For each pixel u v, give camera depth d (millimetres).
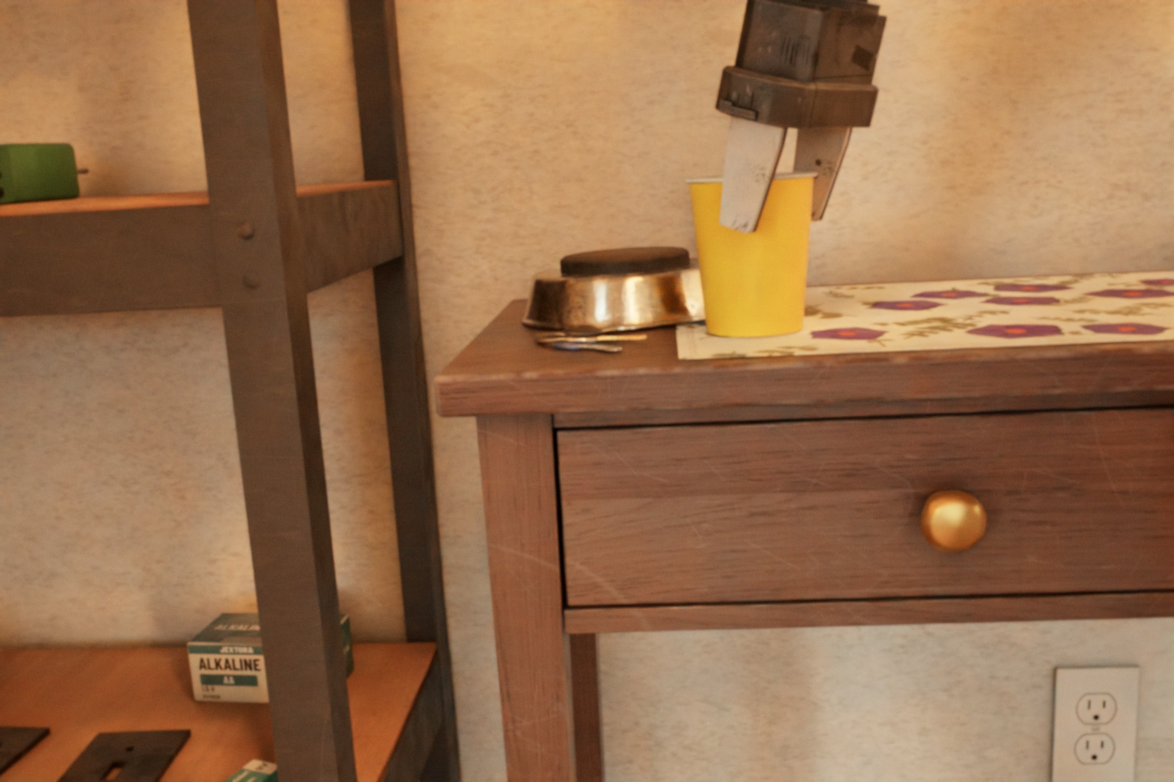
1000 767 1017
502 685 675
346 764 690
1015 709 1004
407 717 873
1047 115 901
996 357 597
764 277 664
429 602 998
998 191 915
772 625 658
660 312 738
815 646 1005
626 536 653
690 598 658
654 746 1035
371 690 914
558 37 914
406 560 991
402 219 897
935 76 901
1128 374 594
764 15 611
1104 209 913
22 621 1052
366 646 999
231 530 1019
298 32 927
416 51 923
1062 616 645
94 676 967
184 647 1017
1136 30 884
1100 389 597
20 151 799
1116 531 633
